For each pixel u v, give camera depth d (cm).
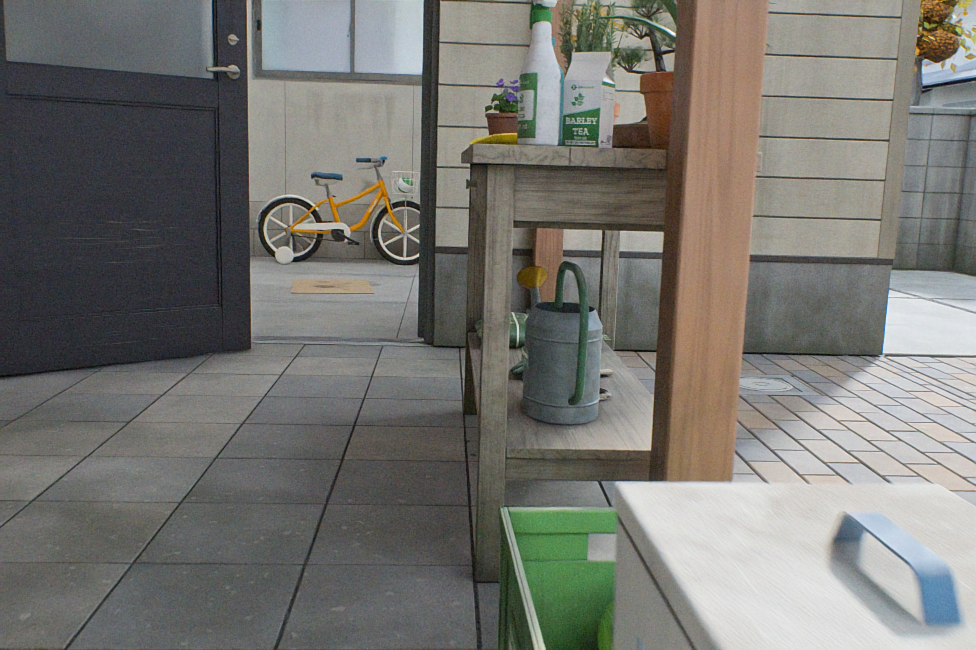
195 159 327.5
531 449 158.8
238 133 334.9
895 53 358.8
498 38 350.8
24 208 295.1
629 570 69.1
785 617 52.6
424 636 143.2
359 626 145.7
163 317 327.5
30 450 226.5
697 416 140.3
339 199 684.5
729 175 134.5
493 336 154.8
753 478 222.1
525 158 147.8
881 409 293.1
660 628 60.4
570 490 209.9
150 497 197.8
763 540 63.6
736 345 138.7
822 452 244.9
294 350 354.2
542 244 353.7
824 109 361.1
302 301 476.4
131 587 156.6
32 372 306.5
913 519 68.4
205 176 330.7
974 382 335.1
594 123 157.1
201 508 192.5
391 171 636.1
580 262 366.5
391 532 183.0
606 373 213.8
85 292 310.6
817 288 372.8
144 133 315.2
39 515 186.2
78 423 250.3
